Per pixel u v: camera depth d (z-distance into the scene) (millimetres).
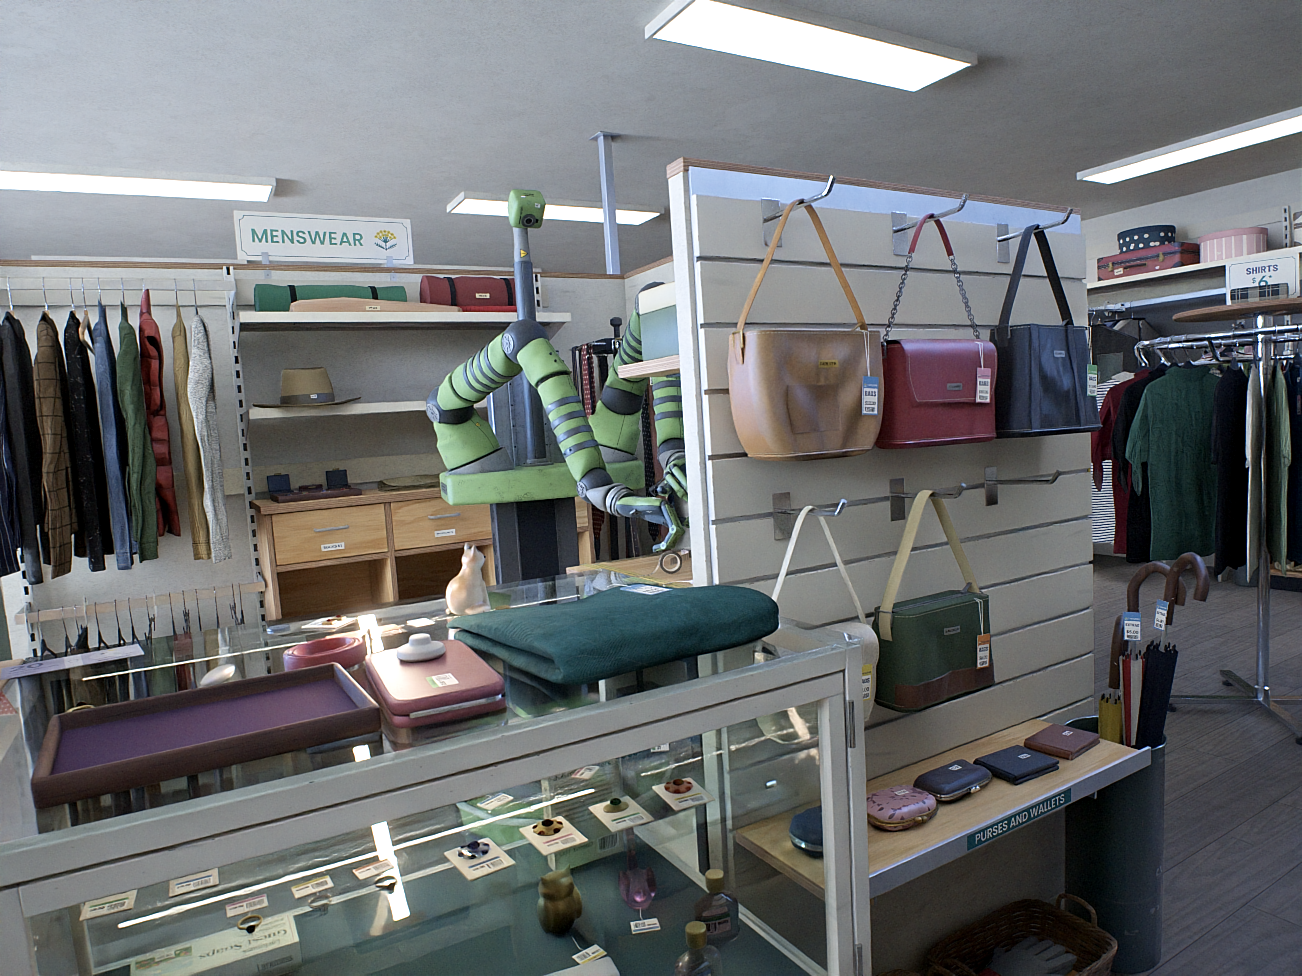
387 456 3095
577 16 2477
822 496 1378
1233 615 4100
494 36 2568
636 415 2279
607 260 3584
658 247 5912
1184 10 2621
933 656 1356
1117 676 1694
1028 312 1625
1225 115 3672
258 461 2892
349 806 612
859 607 1332
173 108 2909
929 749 1535
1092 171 4464
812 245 1346
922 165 4260
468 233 5119
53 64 2492
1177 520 2665
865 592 1436
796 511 1297
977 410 1408
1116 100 3433
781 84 3098
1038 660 1687
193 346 2316
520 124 3341
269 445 2908
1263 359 2734
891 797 1313
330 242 3013
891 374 1338
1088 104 3468
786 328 1338
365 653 873
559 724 692
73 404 2200
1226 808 2215
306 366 2957
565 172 4021
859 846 872
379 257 3102
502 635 839
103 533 2593
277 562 2537
